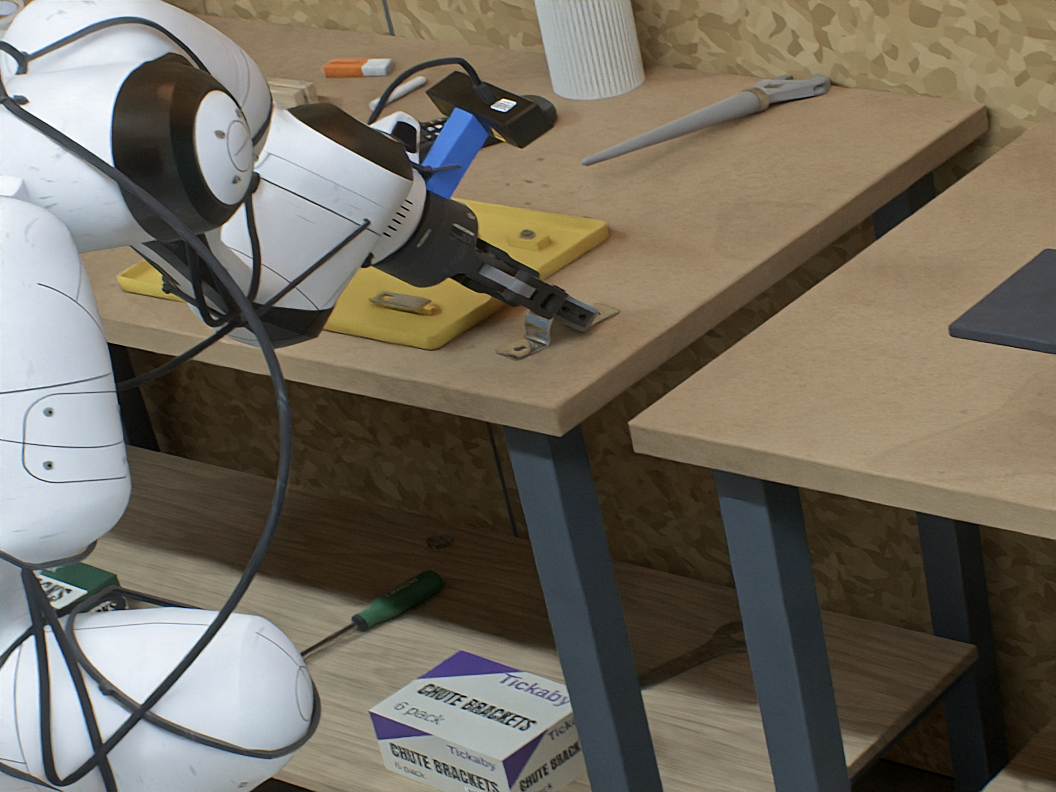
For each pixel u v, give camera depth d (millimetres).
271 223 1802
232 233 1811
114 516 1405
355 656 2767
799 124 2365
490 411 2012
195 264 1648
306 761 2614
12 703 1382
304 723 1409
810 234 2180
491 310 2114
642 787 2245
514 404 1992
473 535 2947
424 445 3069
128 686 1374
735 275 2118
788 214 2204
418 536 2962
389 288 2183
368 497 3183
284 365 2121
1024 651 2710
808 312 2044
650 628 2733
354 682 2724
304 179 1801
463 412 2030
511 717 2499
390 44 2693
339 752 2619
